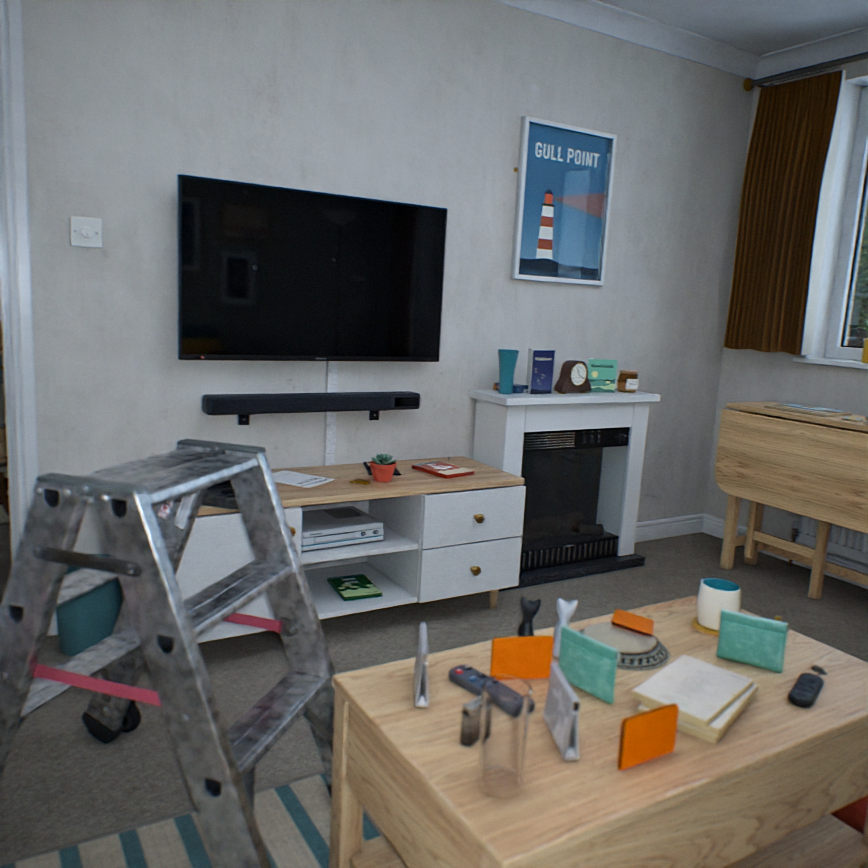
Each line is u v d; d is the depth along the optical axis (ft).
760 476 10.281
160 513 5.619
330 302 8.627
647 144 10.941
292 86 8.238
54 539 4.299
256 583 4.965
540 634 5.067
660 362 11.846
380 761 3.955
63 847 4.944
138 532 4.117
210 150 7.923
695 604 5.741
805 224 10.820
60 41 7.083
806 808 4.161
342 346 8.796
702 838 3.702
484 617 8.955
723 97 11.548
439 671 4.484
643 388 11.755
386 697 4.159
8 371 7.463
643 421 10.807
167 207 7.806
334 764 4.438
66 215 7.355
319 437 9.118
